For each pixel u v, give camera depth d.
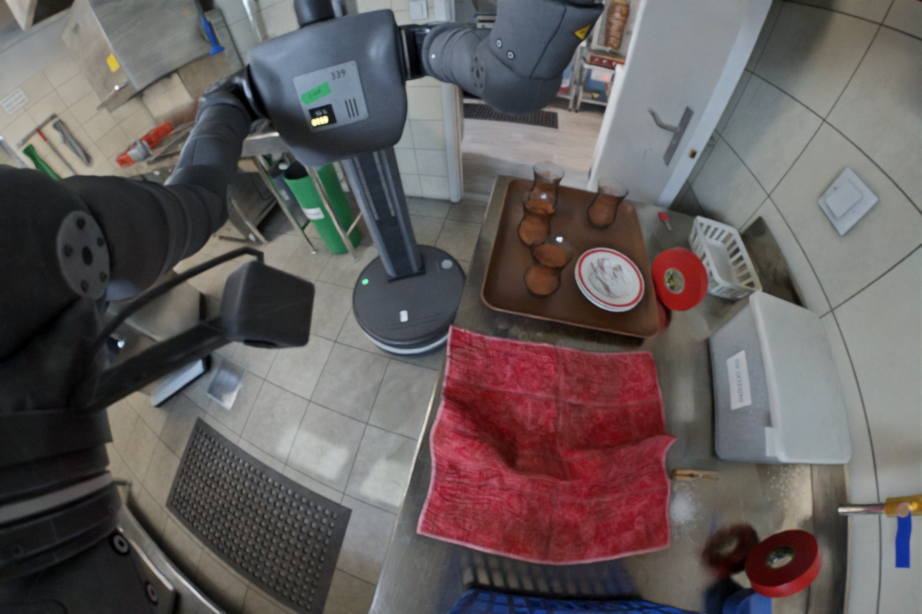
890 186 0.119
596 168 1.314
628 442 0.263
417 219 1.782
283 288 0.072
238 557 0.699
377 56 0.372
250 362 1.245
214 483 0.873
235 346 1.297
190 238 0.154
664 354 0.322
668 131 0.529
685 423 0.269
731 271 0.387
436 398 0.308
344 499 0.911
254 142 0.886
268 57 0.320
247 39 0.999
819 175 0.248
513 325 0.357
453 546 0.218
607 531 0.213
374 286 1.175
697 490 0.222
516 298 0.375
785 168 0.328
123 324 0.720
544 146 2.312
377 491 0.937
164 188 0.122
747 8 0.193
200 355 0.060
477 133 2.471
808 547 0.102
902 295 0.111
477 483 0.253
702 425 0.264
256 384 1.179
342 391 1.174
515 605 0.155
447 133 1.427
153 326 0.896
